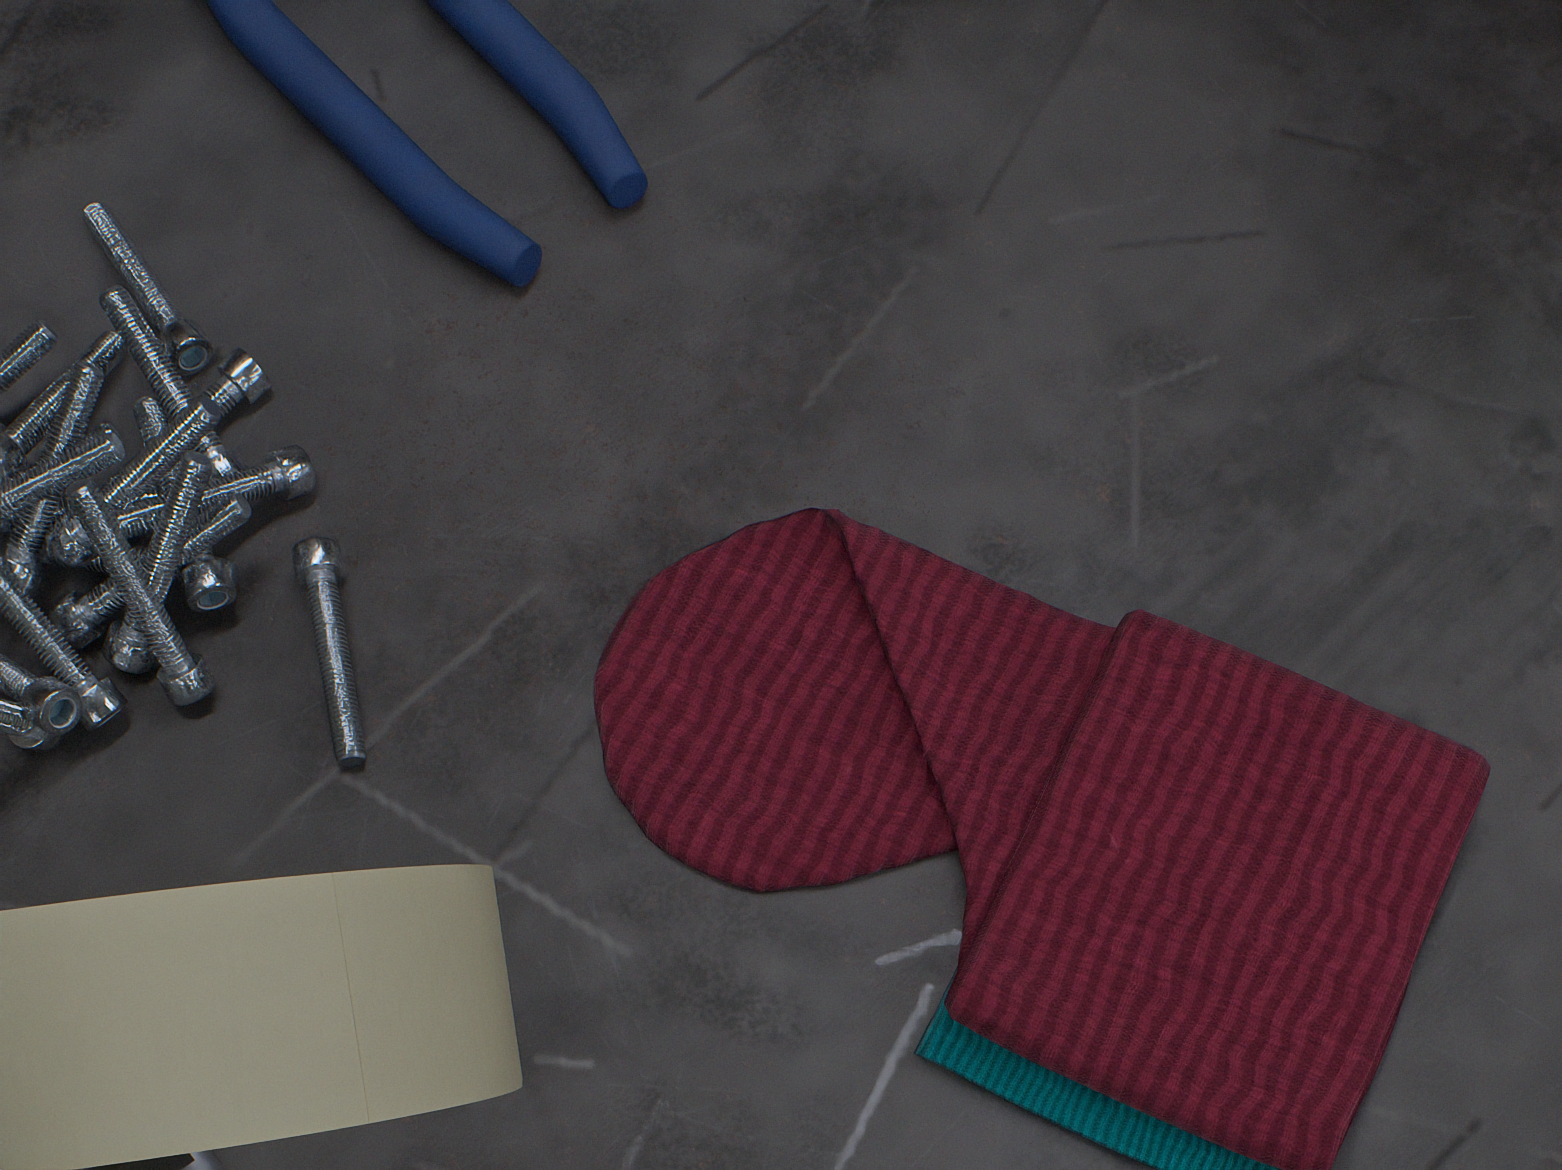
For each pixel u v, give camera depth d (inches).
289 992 12.63
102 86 23.04
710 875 20.87
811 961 20.74
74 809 21.02
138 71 23.09
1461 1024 20.68
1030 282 22.56
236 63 23.12
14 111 22.95
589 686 21.39
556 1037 20.53
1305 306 22.54
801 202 22.76
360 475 21.92
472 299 22.43
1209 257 22.67
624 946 20.74
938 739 20.82
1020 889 20.36
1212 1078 19.83
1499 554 21.88
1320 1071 19.93
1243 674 20.68
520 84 22.61
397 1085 13.13
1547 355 22.45
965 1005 19.90
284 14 22.80
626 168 22.22
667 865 20.95
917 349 22.35
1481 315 22.55
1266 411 22.23
